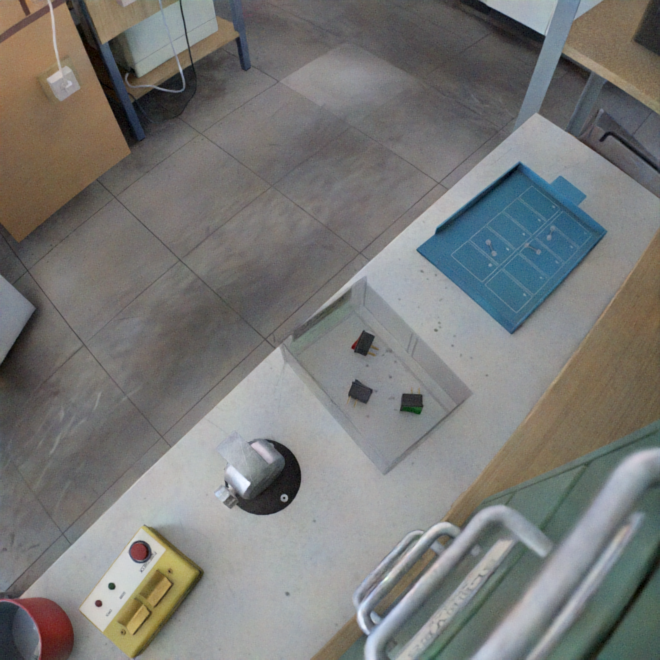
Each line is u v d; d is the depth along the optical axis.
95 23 1.273
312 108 1.858
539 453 0.390
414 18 2.128
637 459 0.073
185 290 1.540
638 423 0.399
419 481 0.465
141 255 1.592
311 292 1.539
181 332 1.484
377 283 0.546
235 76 1.943
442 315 0.532
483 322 0.529
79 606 0.410
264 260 1.583
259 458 0.394
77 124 1.501
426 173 1.730
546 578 0.067
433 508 0.455
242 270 1.568
